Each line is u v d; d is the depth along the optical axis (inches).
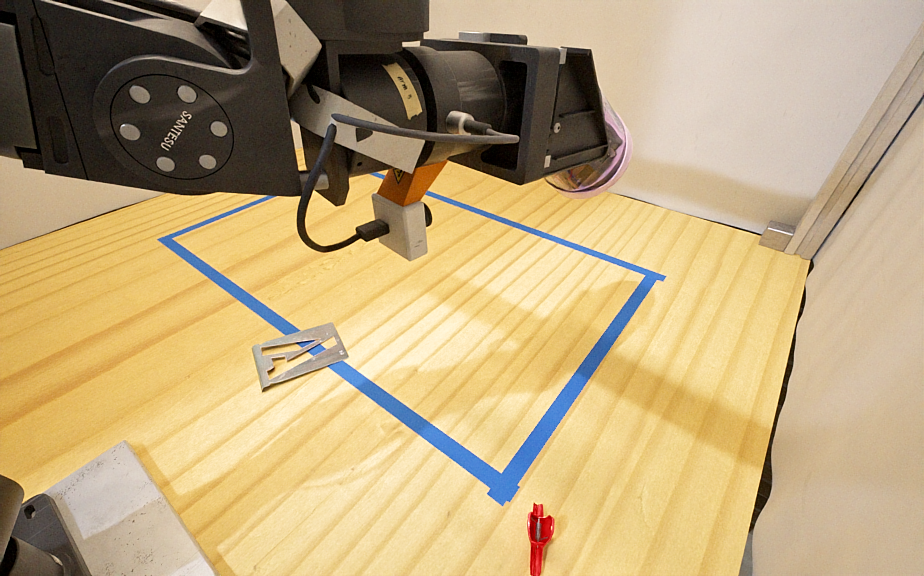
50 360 20.85
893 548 7.96
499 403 18.72
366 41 6.76
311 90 6.88
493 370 20.20
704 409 18.41
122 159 5.76
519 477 16.06
